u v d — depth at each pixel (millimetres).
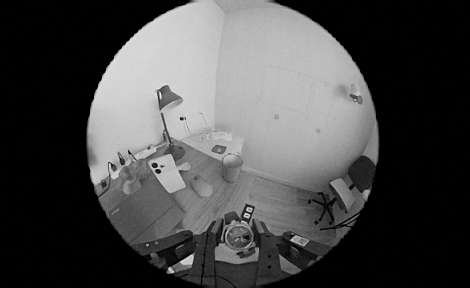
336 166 614
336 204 485
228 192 294
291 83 602
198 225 172
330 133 572
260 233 50
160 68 328
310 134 711
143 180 241
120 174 175
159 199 190
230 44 612
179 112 648
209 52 607
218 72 854
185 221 172
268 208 797
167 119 565
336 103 418
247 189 311
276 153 999
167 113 547
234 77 818
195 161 419
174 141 559
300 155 856
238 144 778
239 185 326
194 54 489
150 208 149
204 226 173
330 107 480
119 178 174
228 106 1015
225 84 899
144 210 132
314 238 293
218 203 251
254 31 427
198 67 611
